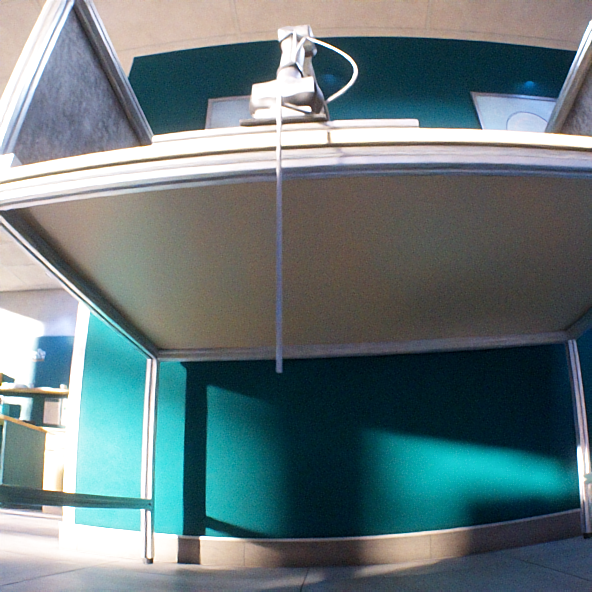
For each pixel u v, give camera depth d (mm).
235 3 2737
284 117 767
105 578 1084
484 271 1155
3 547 1359
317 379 1729
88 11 1134
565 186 818
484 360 1704
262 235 999
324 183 839
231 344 1647
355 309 1372
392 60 2271
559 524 1448
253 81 2271
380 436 1640
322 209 914
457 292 1271
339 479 1597
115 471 1653
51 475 5248
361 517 1544
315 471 1613
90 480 1644
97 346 1832
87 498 1088
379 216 935
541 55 2261
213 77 2305
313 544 1512
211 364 1776
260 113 789
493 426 1615
